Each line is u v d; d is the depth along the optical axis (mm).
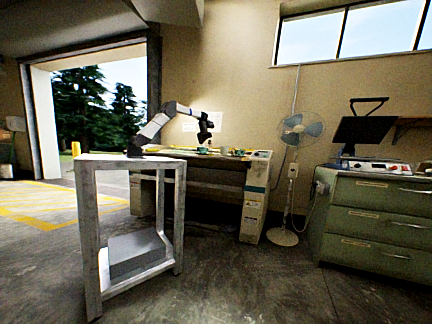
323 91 1296
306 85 1327
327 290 775
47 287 691
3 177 2537
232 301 683
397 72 1140
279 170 1497
